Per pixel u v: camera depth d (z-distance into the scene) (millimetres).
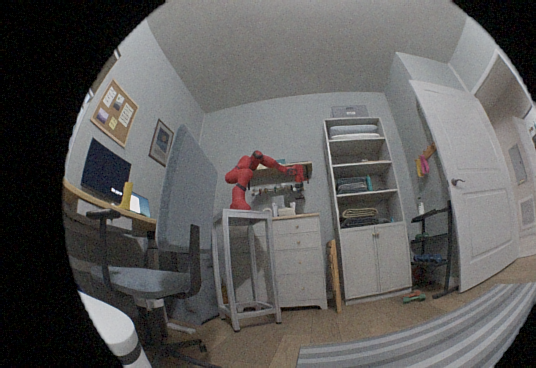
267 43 1809
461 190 1385
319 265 1856
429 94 1619
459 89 1797
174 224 527
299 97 2833
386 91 2655
